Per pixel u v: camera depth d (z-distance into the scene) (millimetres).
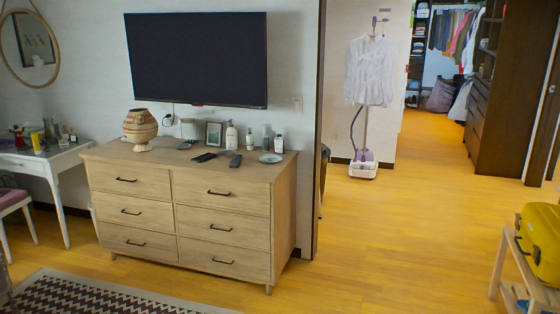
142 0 2555
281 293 2469
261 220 2233
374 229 3201
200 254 2469
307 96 2416
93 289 2509
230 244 2368
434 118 6620
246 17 2235
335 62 4252
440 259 2804
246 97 2401
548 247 1708
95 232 3177
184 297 2438
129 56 2571
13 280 2603
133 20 2472
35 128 3109
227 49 2336
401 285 2537
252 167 2252
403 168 4470
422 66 6992
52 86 3042
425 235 3110
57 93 3049
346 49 4170
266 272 2348
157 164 2316
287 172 2372
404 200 3699
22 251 2924
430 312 2305
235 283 2563
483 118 4151
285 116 2507
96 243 3023
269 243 2269
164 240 2528
